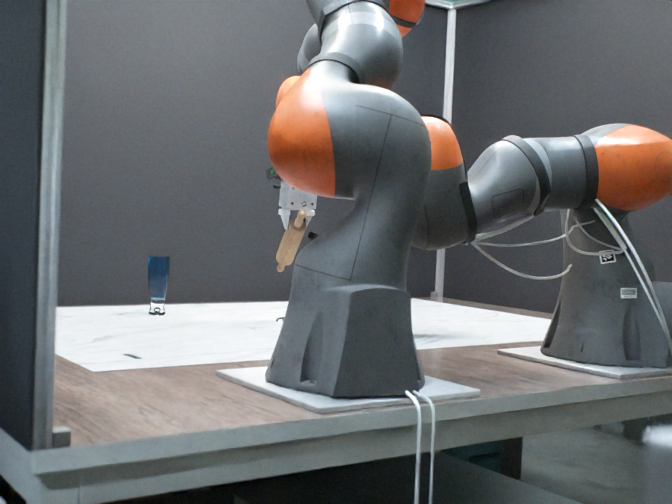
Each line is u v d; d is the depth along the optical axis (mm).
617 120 2384
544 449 3939
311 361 1246
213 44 2430
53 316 912
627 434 4226
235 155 2488
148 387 1255
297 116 1257
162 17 2339
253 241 2536
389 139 1236
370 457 1178
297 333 1258
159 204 2363
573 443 4070
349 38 1375
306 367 1244
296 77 1880
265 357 1554
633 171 1539
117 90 2279
